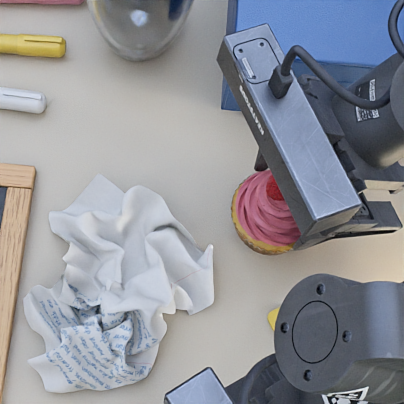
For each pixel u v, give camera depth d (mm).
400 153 523
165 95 709
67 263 617
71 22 736
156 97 708
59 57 718
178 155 689
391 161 530
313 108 486
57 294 622
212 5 740
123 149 692
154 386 623
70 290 613
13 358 632
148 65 719
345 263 654
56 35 731
